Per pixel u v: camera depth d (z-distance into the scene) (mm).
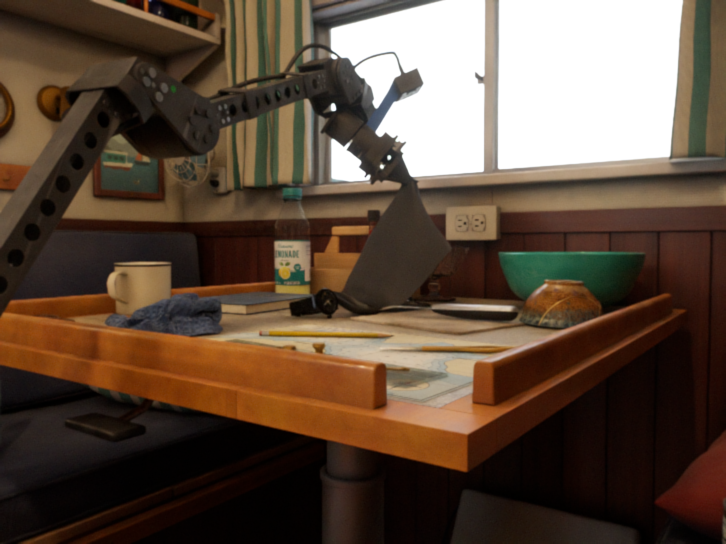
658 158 1185
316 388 468
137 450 1167
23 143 1511
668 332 948
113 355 618
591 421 1222
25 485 996
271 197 1693
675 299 1128
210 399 517
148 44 1710
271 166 1520
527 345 518
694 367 1114
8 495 968
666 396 1143
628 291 1015
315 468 1567
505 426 431
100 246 1575
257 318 975
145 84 617
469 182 1311
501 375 458
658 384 1150
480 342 733
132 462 1149
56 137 587
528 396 476
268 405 479
